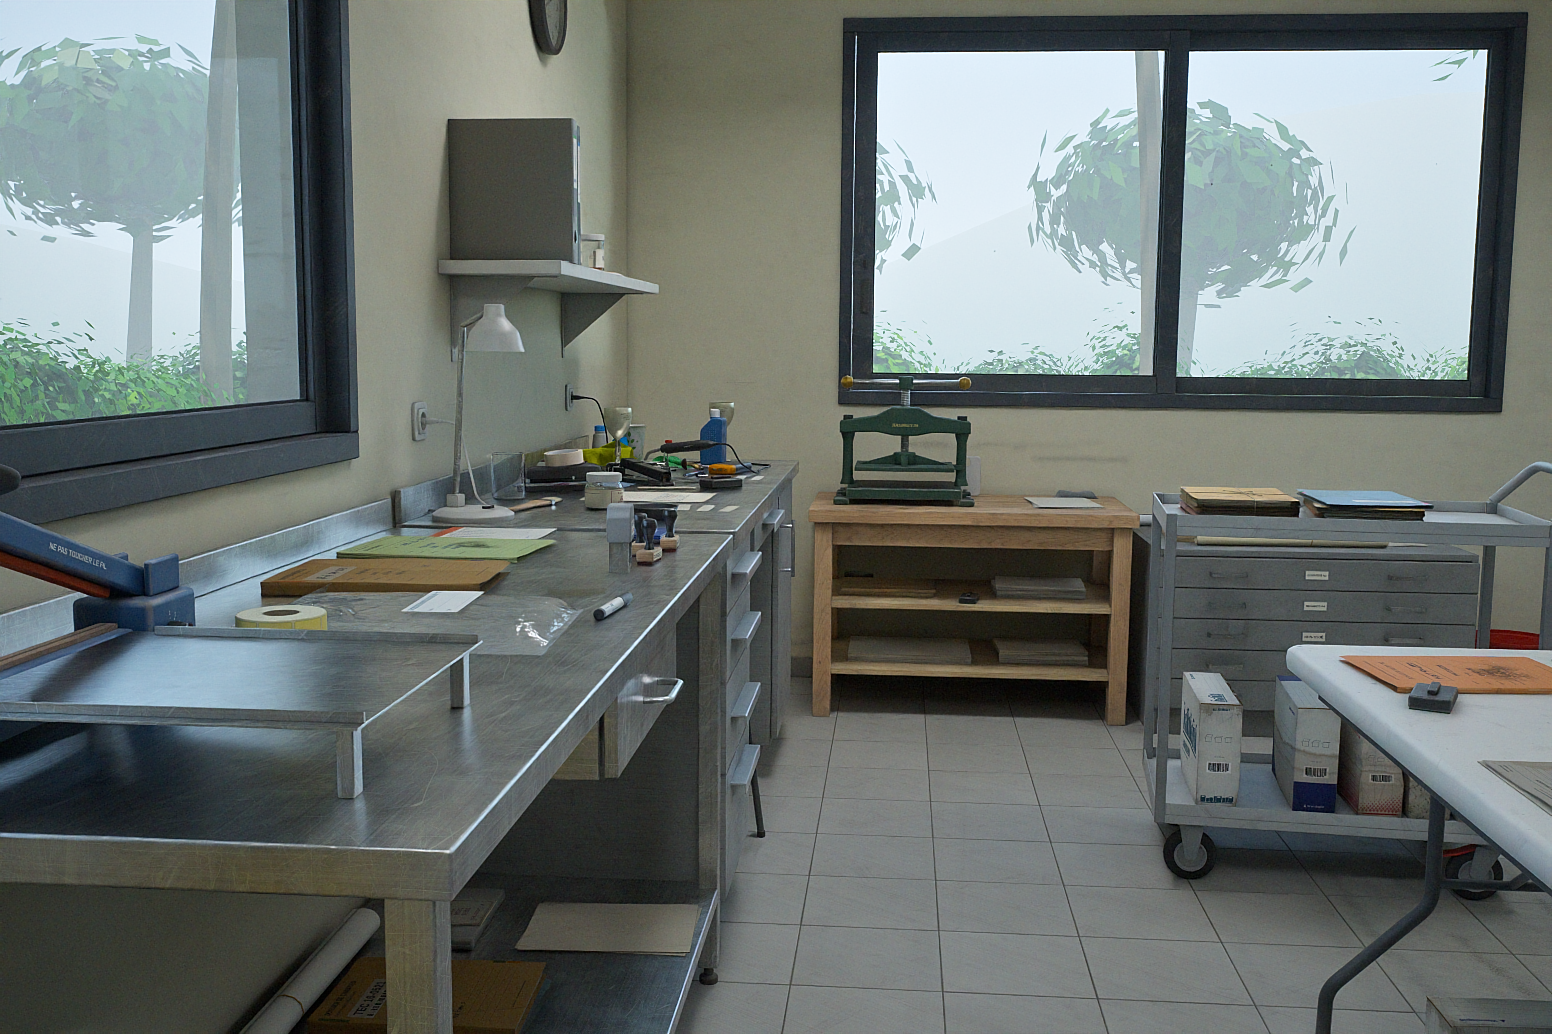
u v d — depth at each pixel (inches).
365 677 52.47
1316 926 126.61
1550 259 203.94
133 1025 78.23
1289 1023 108.35
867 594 200.28
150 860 42.65
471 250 130.25
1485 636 146.16
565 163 128.65
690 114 211.52
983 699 207.09
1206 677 147.46
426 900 42.13
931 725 192.56
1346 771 139.13
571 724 57.13
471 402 137.95
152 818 44.44
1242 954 120.63
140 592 63.09
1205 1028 107.46
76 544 58.06
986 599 197.78
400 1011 43.40
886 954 120.08
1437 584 183.03
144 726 54.98
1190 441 211.00
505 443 150.13
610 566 92.56
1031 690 212.67
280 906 96.84
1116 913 129.16
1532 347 205.52
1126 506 199.15
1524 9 200.41
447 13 128.51
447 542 103.14
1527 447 207.16
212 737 53.55
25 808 45.27
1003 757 177.93
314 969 93.37
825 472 215.96
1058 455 212.82
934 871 139.32
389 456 116.01
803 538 217.39
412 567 88.94
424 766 50.15
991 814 156.22
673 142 212.19
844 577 209.46
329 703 48.67
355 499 108.91
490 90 142.28
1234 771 137.05
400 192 117.39
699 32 210.06
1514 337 205.57
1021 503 201.76
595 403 194.12
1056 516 189.94
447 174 129.39
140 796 46.57
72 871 42.90
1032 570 215.09
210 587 84.10
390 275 115.46
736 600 123.48
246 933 91.79
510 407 151.79
